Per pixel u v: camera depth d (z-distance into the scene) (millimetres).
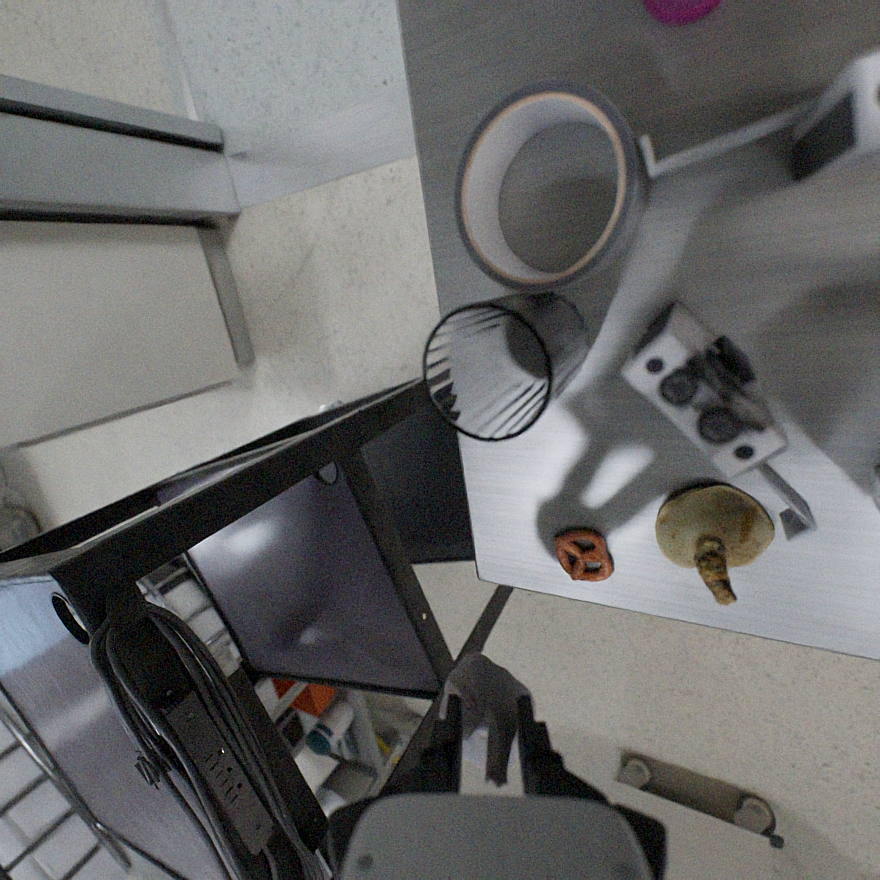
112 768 642
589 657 1517
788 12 192
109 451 2570
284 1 1189
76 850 1595
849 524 250
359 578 844
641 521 305
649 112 225
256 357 1731
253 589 1043
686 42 210
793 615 282
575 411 299
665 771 1546
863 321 217
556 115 229
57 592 453
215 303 1555
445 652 854
